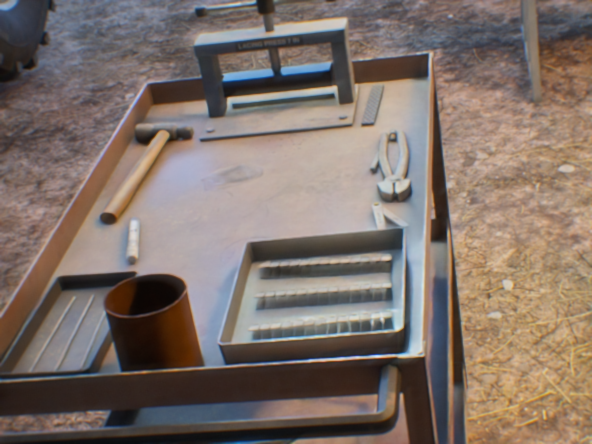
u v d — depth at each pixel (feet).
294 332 4.790
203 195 6.148
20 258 11.958
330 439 5.987
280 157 6.440
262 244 5.345
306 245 5.325
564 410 8.429
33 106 16.096
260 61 16.312
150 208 6.103
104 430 4.187
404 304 4.868
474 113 13.545
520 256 10.474
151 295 4.719
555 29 15.689
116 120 15.117
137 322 4.406
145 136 6.884
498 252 10.597
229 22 18.240
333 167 6.216
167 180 6.392
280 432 4.068
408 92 7.019
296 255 5.349
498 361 9.090
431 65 6.994
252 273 5.287
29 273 5.325
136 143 6.947
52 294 5.312
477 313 9.746
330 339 4.542
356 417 4.036
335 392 4.381
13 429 9.259
